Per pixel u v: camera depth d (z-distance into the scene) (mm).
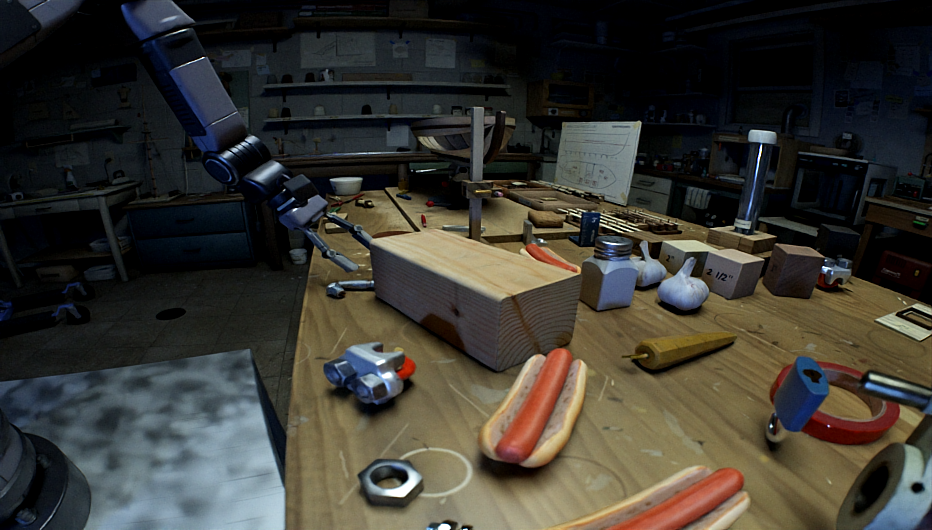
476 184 550
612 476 204
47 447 258
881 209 1207
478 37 2687
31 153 2144
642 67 3084
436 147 907
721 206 2387
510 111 3000
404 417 264
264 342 1625
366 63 2583
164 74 311
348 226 505
